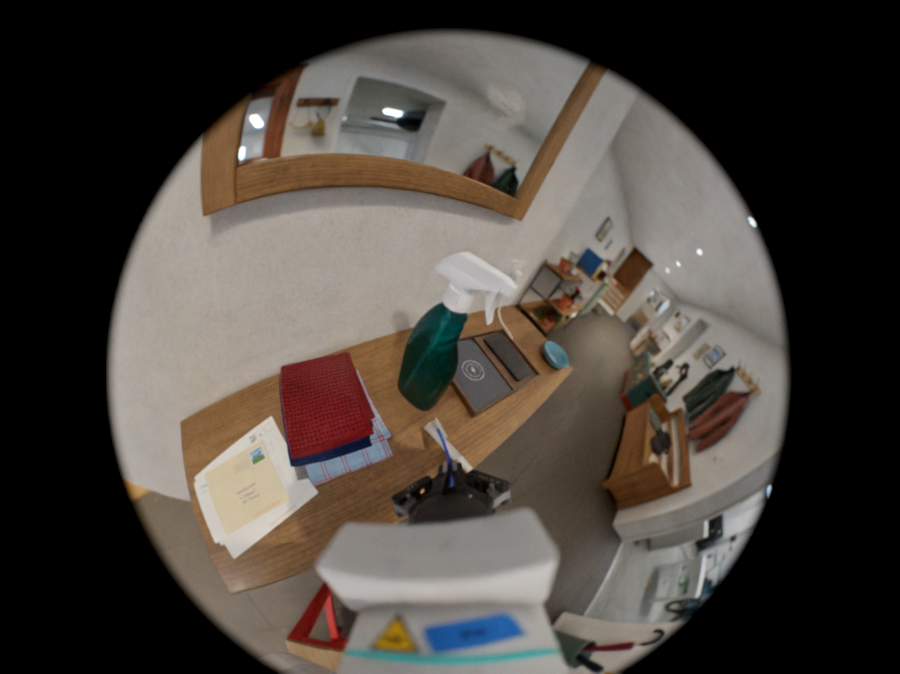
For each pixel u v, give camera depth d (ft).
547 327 6.925
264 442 0.805
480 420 1.390
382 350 1.452
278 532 0.585
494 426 1.398
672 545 2.417
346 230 0.759
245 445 0.740
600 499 4.175
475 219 1.152
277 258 0.622
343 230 0.749
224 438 0.684
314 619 0.694
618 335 13.553
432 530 0.246
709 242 1.717
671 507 2.279
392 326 1.594
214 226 0.279
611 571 2.765
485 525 0.242
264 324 0.806
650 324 16.074
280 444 0.848
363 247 0.899
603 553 3.140
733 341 2.486
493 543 0.202
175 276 0.233
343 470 0.913
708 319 5.074
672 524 2.097
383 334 1.601
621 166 2.729
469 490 0.621
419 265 1.250
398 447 1.106
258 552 0.456
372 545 0.213
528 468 4.173
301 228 0.600
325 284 0.924
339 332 1.269
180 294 0.299
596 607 2.012
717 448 1.853
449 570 0.166
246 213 0.360
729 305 2.482
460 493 0.568
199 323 0.466
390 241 0.969
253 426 0.820
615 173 3.134
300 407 0.949
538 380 1.846
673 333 9.531
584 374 7.319
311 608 0.832
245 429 0.785
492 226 1.287
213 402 0.771
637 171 2.297
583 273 7.296
